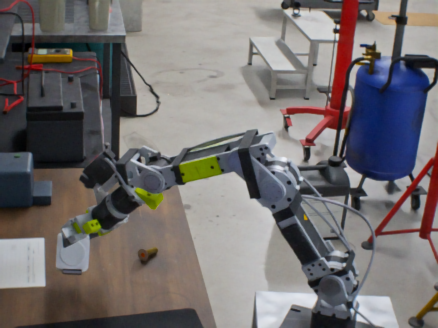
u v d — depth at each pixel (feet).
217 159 4.811
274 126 16.504
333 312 5.007
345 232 12.597
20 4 13.144
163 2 25.807
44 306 5.443
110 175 5.103
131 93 16.465
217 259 11.642
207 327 5.353
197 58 20.442
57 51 10.850
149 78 18.792
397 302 10.860
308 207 11.948
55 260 5.993
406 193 11.602
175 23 23.474
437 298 10.113
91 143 8.417
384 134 12.709
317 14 19.592
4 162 6.679
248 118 16.824
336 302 4.973
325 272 4.902
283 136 16.045
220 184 13.896
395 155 12.859
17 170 6.560
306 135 16.169
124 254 6.140
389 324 5.386
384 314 5.494
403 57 11.909
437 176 11.271
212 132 16.008
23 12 12.632
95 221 5.216
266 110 17.322
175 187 7.241
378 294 11.023
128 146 15.134
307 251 4.883
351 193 13.069
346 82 12.505
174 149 15.136
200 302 5.618
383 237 12.515
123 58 18.577
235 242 12.120
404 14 12.392
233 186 13.856
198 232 12.329
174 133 15.844
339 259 4.981
